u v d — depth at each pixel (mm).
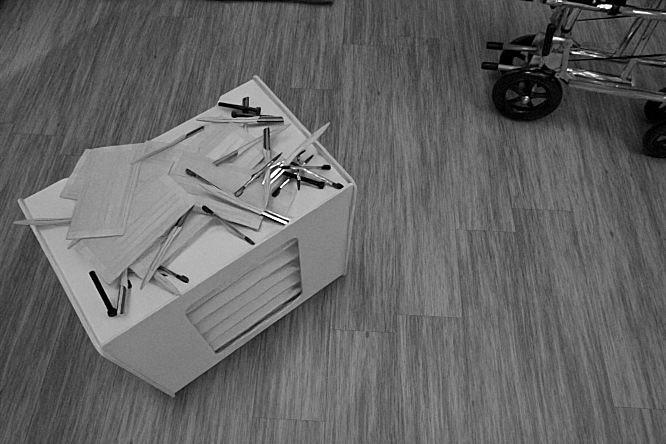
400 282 1160
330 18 1593
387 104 1421
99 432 999
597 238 1220
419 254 1195
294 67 1488
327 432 1003
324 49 1526
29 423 1006
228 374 1056
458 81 1466
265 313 1035
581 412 1025
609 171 1316
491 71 1487
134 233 740
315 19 1591
